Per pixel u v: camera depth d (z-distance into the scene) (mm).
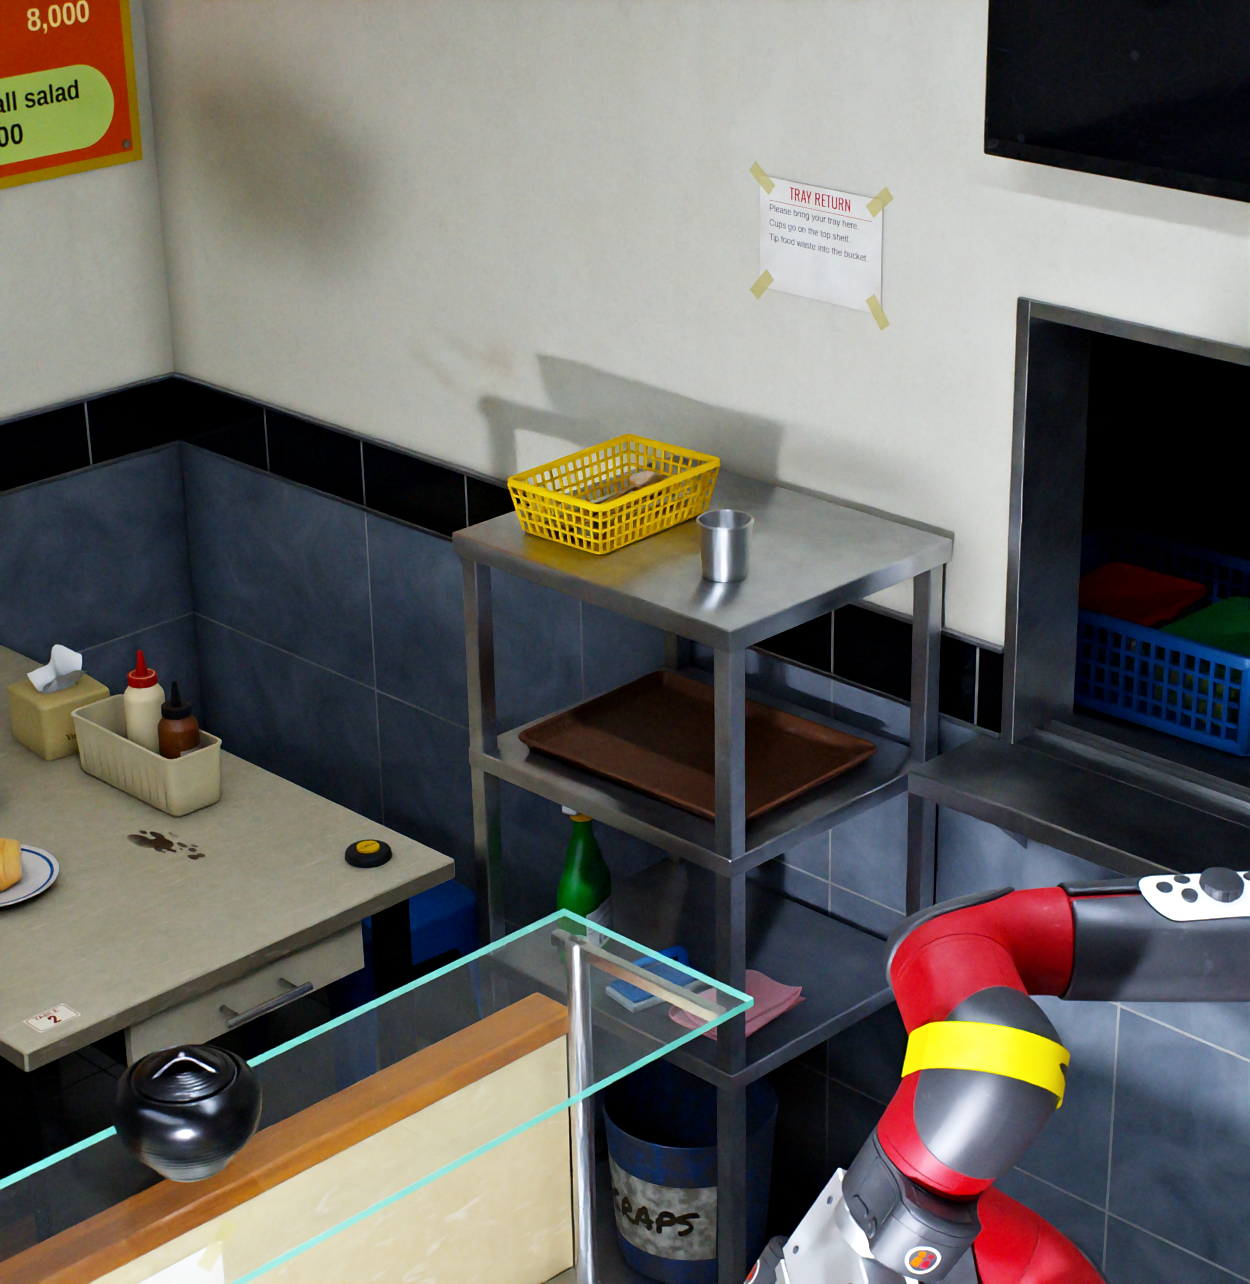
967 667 3620
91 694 4130
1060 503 3536
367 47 4138
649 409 3925
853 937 3864
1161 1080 3587
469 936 4307
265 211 4437
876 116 3470
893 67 3427
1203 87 3015
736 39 3601
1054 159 3187
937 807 3734
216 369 4664
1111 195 3248
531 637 4253
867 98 3472
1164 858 3301
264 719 4855
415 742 4551
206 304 4629
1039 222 3335
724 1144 3587
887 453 3622
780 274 3663
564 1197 2664
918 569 3518
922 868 3719
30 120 4406
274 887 3735
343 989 4181
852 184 3531
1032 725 3628
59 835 3892
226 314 4597
